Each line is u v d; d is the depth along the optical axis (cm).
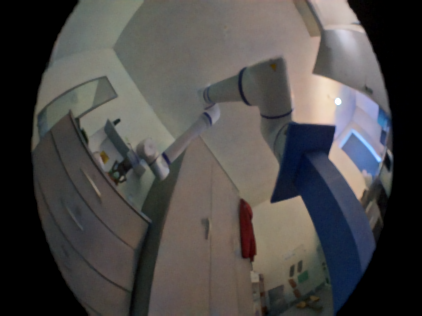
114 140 87.0
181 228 58.5
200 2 100.2
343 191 12.3
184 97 169.5
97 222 27.9
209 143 204.6
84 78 58.4
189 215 69.5
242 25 117.5
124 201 47.8
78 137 29.6
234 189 175.9
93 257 17.2
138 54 131.5
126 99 126.3
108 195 39.6
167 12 104.3
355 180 97.3
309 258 113.1
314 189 20.0
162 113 180.1
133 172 100.6
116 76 115.8
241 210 144.5
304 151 25.1
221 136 198.4
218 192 122.4
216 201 109.4
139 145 61.7
